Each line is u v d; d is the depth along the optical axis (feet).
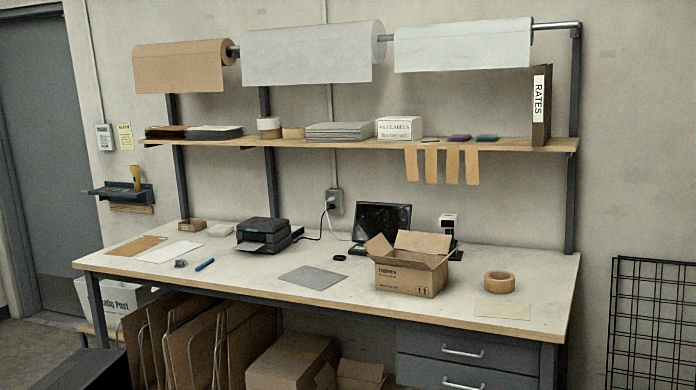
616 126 6.988
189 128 8.953
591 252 7.478
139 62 8.840
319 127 7.884
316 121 8.773
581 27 6.742
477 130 7.735
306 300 6.638
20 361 11.514
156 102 10.067
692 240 6.931
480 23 6.616
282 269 7.531
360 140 7.683
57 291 13.428
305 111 8.814
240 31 8.970
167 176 10.380
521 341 5.745
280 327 10.090
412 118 7.467
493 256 7.552
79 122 11.738
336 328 9.565
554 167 7.419
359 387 8.494
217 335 8.141
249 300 7.184
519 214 7.766
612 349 7.666
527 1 7.079
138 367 9.086
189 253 8.388
